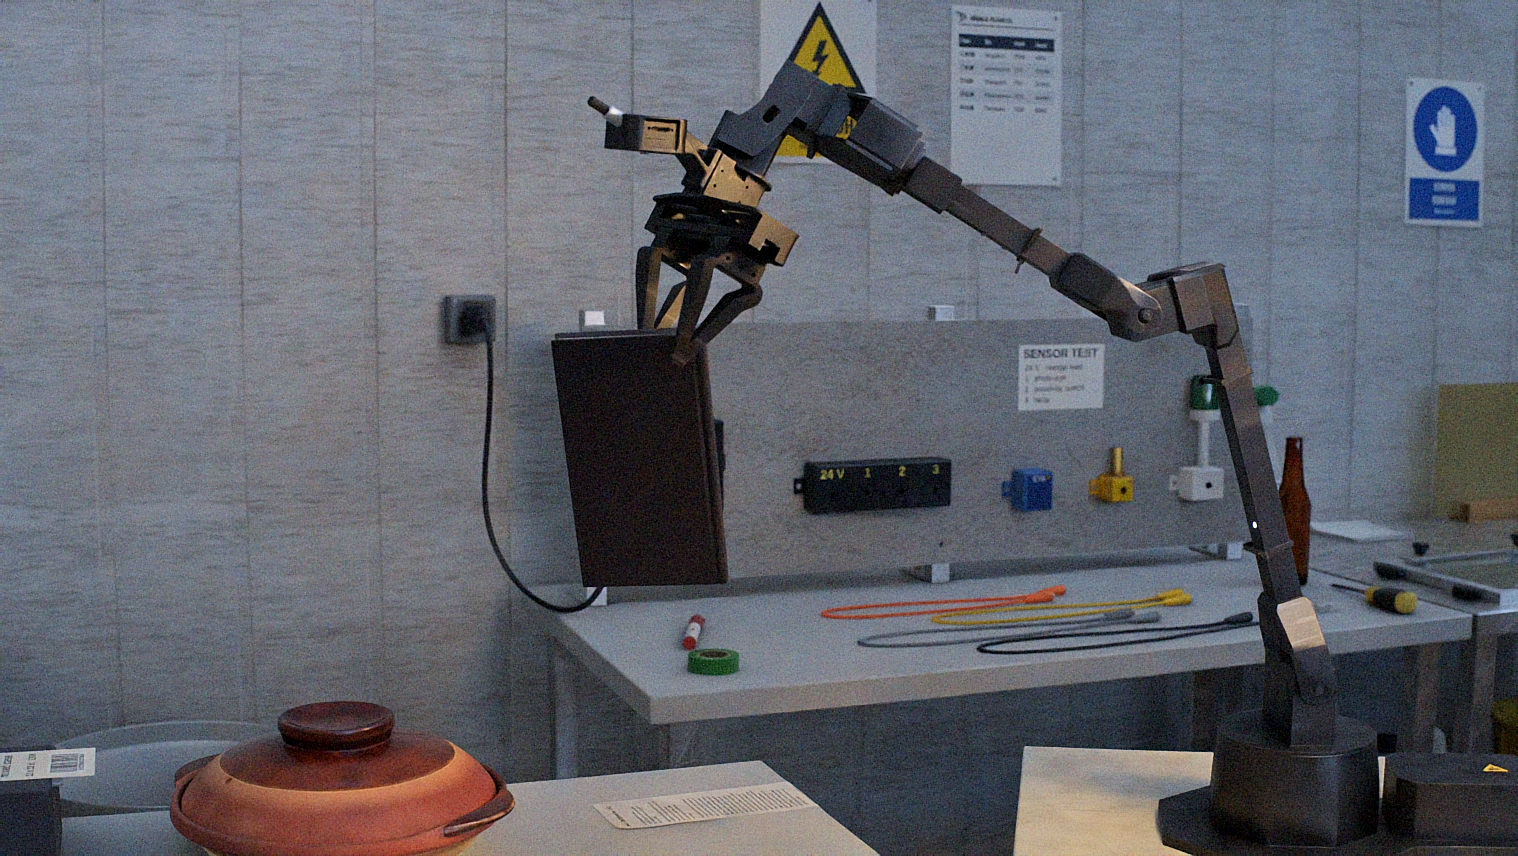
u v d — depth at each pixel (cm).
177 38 251.7
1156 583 271.1
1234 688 313.4
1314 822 128.1
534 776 281.4
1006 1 295.6
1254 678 327.2
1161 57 306.8
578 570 280.5
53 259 248.9
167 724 254.2
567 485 278.6
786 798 151.5
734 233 123.5
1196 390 280.2
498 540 276.1
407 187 265.4
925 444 268.7
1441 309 333.5
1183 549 300.4
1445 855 127.4
